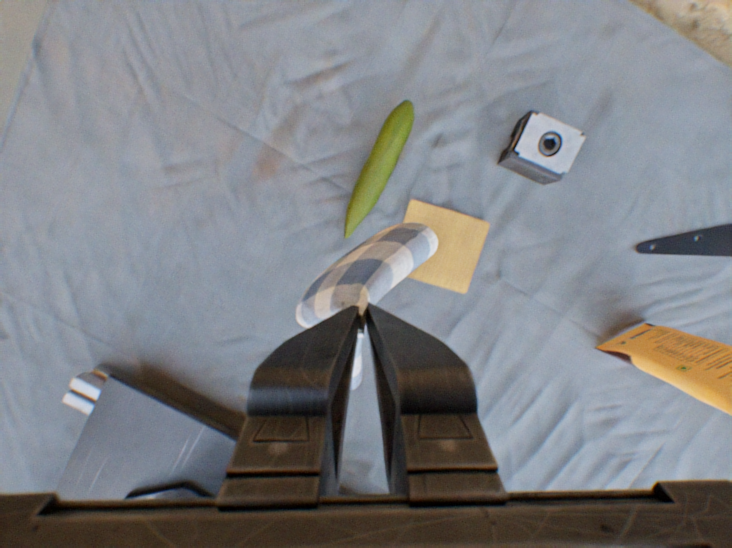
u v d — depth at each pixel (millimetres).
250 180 366
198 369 402
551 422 406
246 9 340
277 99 353
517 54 343
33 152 365
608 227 368
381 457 416
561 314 384
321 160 362
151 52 348
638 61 342
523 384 398
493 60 344
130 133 361
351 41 343
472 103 351
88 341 399
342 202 369
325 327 102
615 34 338
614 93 347
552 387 398
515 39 341
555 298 382
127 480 374
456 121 354
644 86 346
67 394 366
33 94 356
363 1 337
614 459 412
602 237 370
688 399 398
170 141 361
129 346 399
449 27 340
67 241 380
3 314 395
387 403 102
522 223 369
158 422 363
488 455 60
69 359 402
